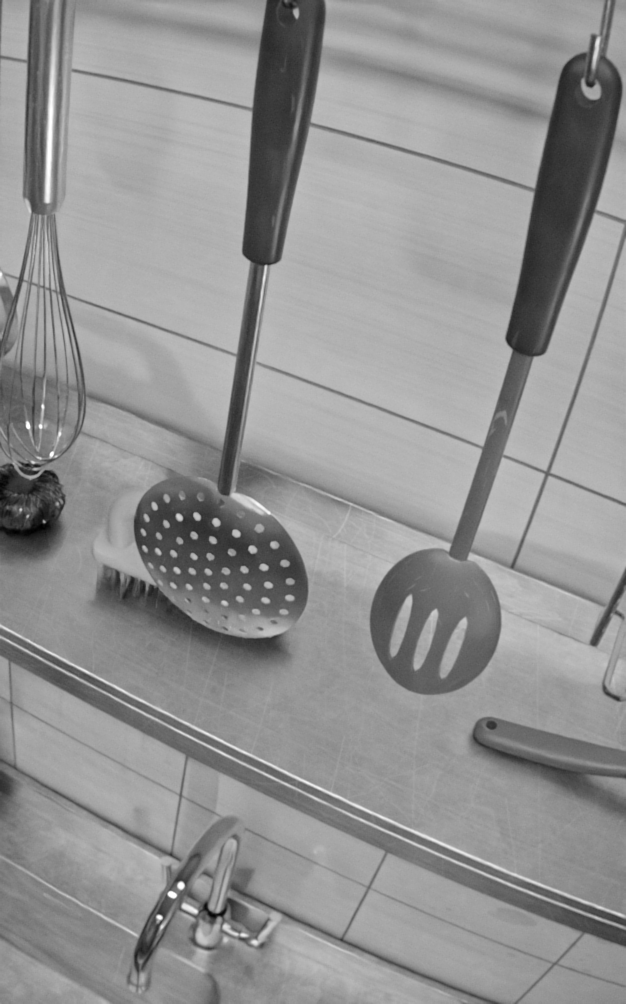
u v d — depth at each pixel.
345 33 0.605
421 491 0.754
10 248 0.854
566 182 0.327
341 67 0.620
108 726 1.141
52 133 0.439
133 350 0.838
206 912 1.149
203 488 0.495
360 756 0.634
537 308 0.358
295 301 0.732
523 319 0.364
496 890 0.573
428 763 0.631
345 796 0.606
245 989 1.120
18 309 0.885
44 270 0.503
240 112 0.676
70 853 1.274
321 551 0.800
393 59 0.598
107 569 0.748
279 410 0.789
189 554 0.517
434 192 0.631
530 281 0.355
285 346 0.756
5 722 1.267
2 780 1.323
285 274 0.724
